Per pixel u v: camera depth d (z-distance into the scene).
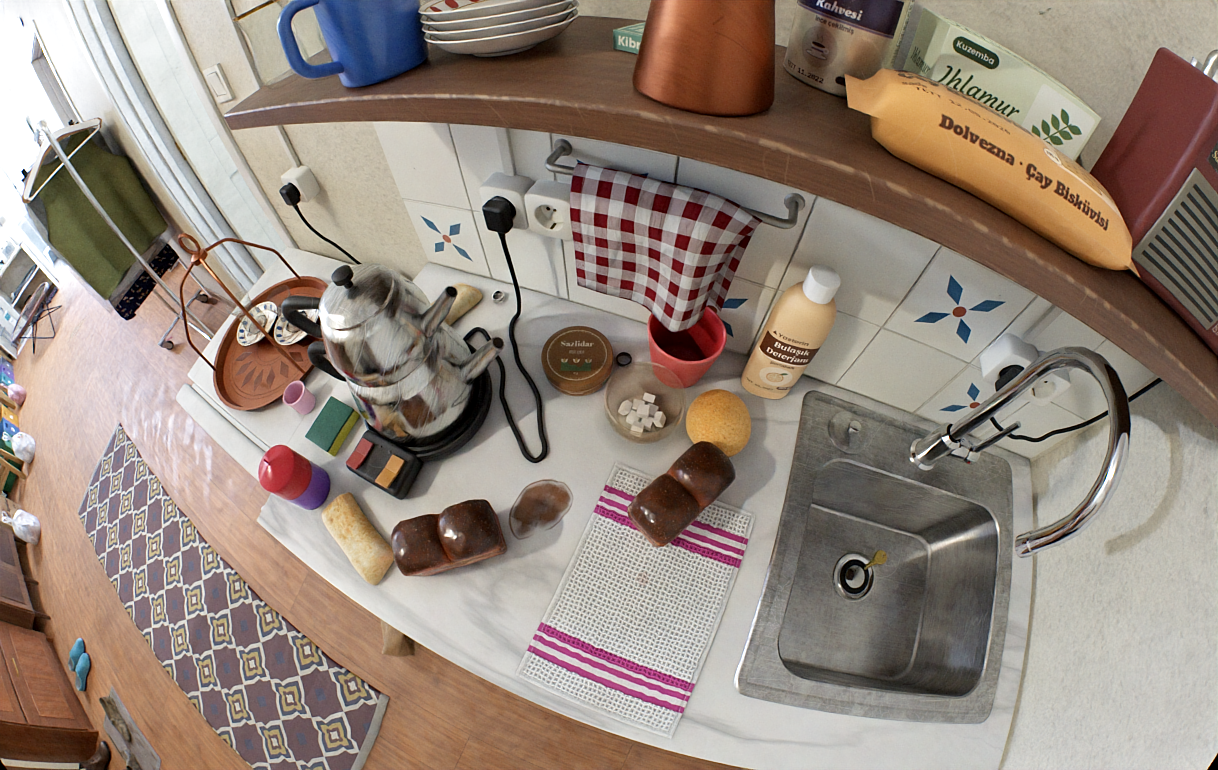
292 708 0.953
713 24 0.153
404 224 0.703
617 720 0.392
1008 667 0.357
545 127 0.216
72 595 0.912
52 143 0.453
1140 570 0.221
